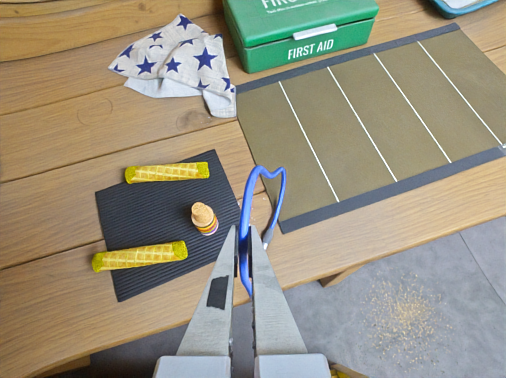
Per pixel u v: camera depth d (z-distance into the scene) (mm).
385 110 553
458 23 646
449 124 536
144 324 419
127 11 616
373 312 1236
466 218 467
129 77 608
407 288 1270
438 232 459
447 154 511
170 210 483
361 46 626
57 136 556
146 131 554
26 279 449
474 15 653
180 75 588
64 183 515
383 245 454
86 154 538
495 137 522
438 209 474
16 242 474
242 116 558
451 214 470
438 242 1345
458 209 473
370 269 1307
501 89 565
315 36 568
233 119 561
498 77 577
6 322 427
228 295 143
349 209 474
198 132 550
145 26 656
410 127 536
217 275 156
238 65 615
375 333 1203
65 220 487
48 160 535
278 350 116
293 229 464
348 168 506
